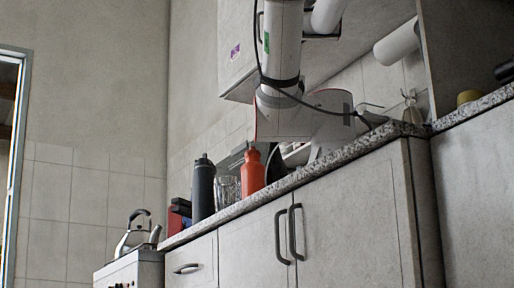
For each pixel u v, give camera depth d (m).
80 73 3.670
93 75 3.707
